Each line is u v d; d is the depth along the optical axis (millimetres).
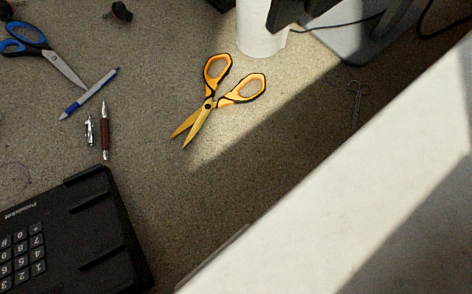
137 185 471
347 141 233
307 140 506
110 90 538
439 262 198
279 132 511
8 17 582
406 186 218
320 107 532
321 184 217
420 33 587
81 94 533
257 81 550
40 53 551
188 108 526
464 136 235
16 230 411
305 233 204
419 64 573
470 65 262
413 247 201
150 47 577
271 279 192
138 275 358
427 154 228
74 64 558
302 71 561
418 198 215
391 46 589
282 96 539
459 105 246
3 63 556
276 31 450
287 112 526
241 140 504
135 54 570
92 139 489
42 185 468
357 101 533
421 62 575
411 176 221
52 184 469
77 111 520
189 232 445
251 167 486
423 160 226
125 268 361
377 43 574
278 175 481
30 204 433
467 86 253
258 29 502
